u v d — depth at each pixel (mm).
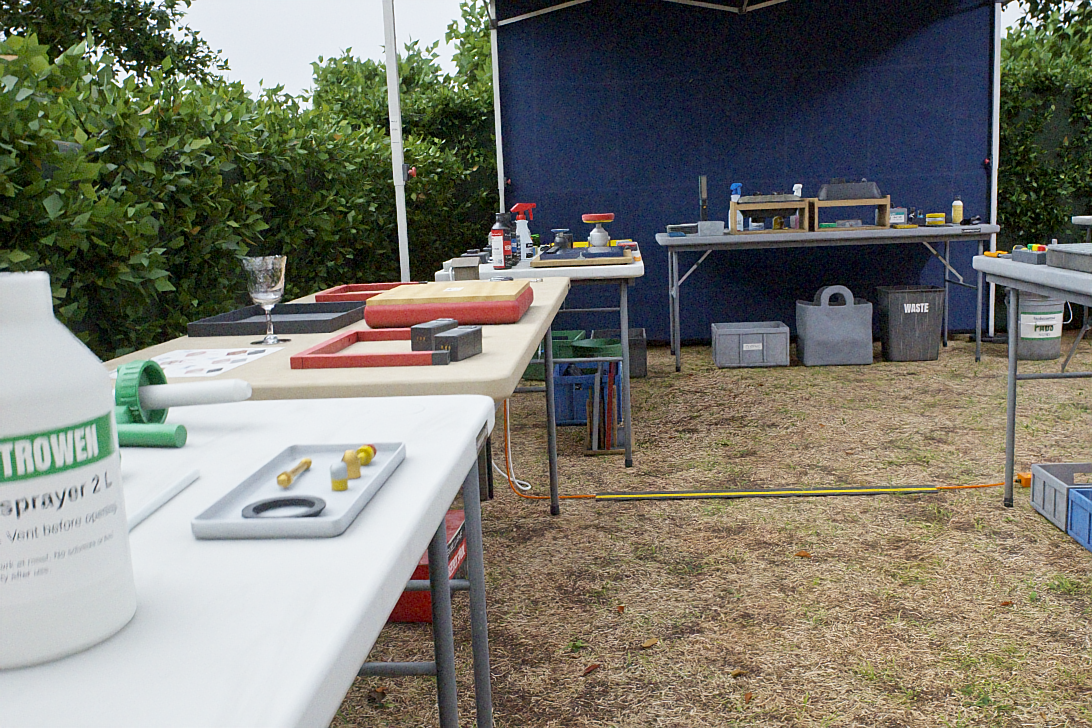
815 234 5508
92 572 595
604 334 5954
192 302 2582
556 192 6392
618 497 3399
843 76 6161
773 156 6266
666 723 1950
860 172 6244
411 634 2409
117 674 565
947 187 6221
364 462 983
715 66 6203
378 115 6625
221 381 1181
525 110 6325
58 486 575
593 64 6251
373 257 4470
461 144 6672
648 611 2479
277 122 3352
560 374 4861
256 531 785
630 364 5584
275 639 604
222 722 507
